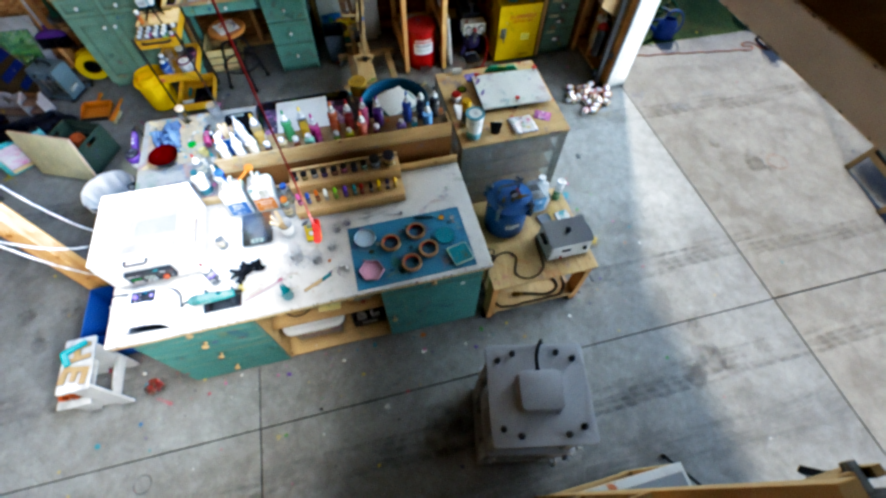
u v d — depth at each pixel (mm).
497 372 1836
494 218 2416
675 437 2496
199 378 2500
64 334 2757
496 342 2781
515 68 2785
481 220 2685
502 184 2496
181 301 1942
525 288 2882
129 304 1848
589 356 2743
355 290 1994
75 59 3909
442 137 2328
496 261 2529
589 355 2746
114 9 3468
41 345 2716
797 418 2565
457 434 2483
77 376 2191
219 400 2559
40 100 3702
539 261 2534
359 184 2150
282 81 4128
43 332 2761
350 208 2224
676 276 3066
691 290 3008
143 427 2472
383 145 2268
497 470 2388
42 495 2285
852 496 616
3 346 2708
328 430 2482
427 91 2784
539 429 1718
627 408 2577
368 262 2070
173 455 2398
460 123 2530
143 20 3231
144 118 3823
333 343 2652
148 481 2329
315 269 2049
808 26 352
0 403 2527
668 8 4937
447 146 2398
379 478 2357
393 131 2203
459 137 2468
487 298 2699
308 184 2141
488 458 2089
